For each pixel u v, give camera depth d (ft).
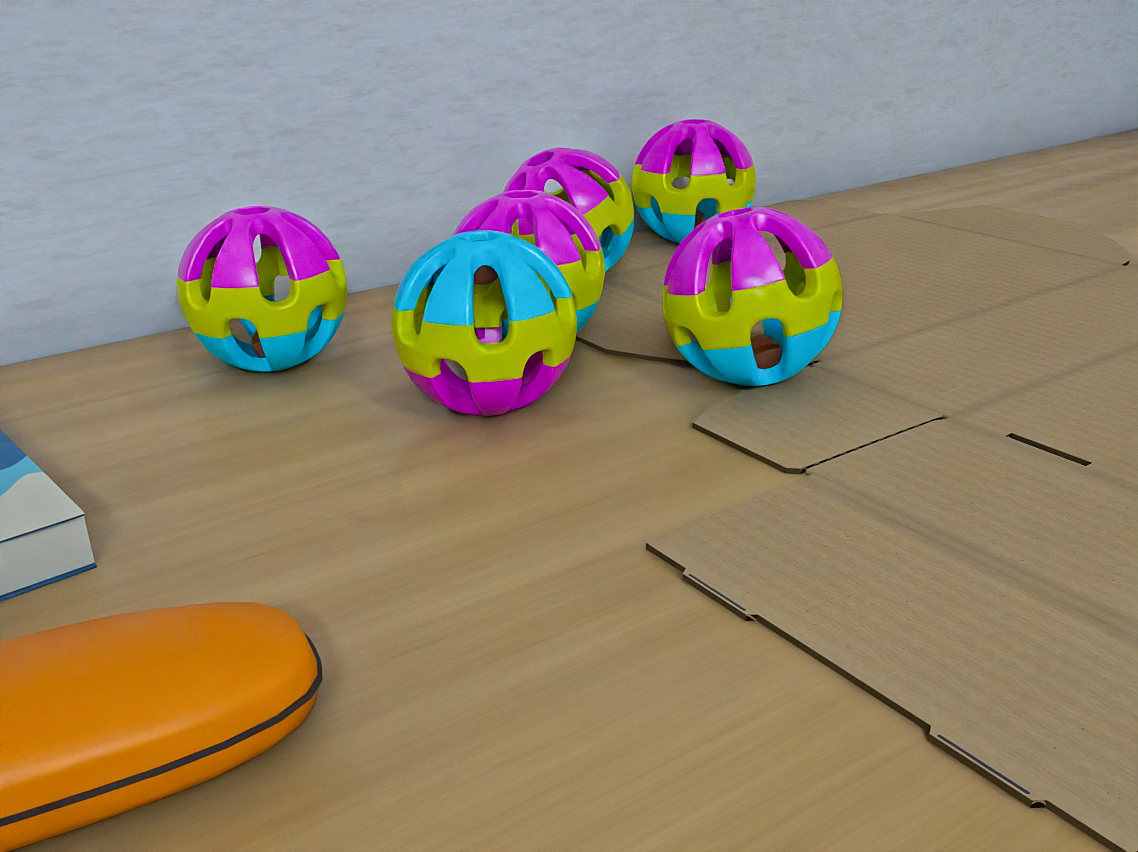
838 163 3.024
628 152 2.615
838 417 1.618
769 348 1.780
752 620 1.167
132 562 1.321
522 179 2.194
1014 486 1.405
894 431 1.568
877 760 0.969
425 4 2.219
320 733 1.025
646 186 2.422
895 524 1.328
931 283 2.200
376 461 1.555
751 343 1.737
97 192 1.985
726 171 2.560
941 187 3.027
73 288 2.013
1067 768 0.939
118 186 2.001
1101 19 3.483
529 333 1.555
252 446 1.614
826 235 2.563
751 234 1.619
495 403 1.606
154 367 1.930
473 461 1.545
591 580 1.252
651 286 2.241
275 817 0.929
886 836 0.888
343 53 2.157
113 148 1.977
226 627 0.994
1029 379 1.729
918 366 1.793
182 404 1.770
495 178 2.435
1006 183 3.046
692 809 0.922
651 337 1.961
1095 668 1.062
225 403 1.768
